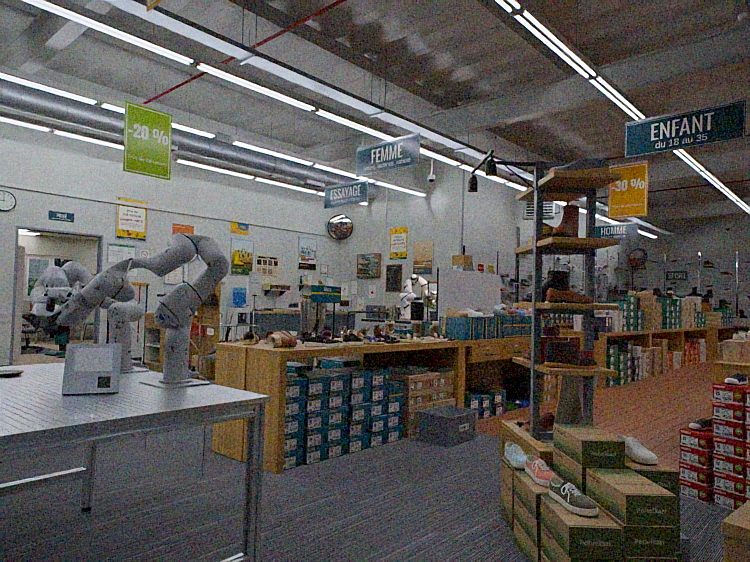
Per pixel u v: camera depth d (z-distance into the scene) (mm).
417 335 5299
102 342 8859
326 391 3837
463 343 5091
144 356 8499
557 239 2745
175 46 5013
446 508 2981
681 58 6118
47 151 8285
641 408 6253
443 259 10767
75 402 1759
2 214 7864
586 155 11176
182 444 4144
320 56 7047
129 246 9165
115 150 9013
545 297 3168
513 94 7517
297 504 2979
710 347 13545
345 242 12721
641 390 7672
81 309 1920
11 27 6532
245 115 9239
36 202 8174
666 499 2008
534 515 2305
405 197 11511
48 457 3760
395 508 2958
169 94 8565
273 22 5825
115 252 8997
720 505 3176
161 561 2314
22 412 1597
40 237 13121
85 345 1943
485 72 7286
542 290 3177
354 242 12514
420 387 4637
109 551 2399
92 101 6263
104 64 7467
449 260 10667
